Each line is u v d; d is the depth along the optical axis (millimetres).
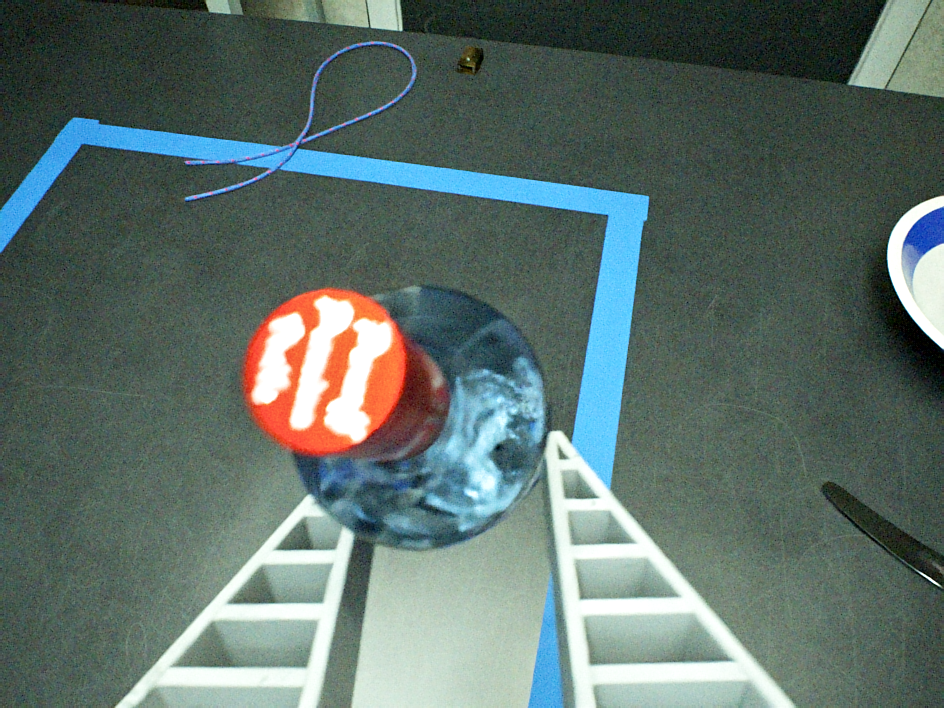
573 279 606
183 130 727
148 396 551
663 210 649
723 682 103
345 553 129
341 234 641
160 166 698
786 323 576
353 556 132
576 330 577
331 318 62
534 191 666
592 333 575
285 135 718
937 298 557
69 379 561
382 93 753
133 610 460
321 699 105
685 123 716
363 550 141
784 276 604
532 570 470
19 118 747
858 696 422
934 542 473
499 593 462
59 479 513
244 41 813
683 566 469
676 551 475
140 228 651
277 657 123
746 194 659
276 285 610
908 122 712
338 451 60
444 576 469
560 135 709
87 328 589
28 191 683
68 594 467
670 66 769
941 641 438
